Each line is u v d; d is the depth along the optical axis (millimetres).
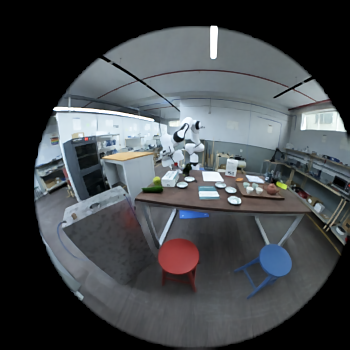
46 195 1574
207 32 529
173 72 1518
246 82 1765
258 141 3240
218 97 2756
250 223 1484
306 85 923
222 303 564
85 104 1886
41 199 1332
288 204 681
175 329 362
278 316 338
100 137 2039
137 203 1864
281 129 2844
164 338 285
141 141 4063
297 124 2333
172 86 2333
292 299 421
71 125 1130
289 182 2557
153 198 732
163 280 651
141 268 781
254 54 785
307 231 1139
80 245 332
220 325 391
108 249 491
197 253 646
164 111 5284
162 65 1293
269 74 1170
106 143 2107
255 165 3648
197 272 854
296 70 716
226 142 3459
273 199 756
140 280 706
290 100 1835
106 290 510
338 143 1001
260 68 1091
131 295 552
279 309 390
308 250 839
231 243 1178
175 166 4273
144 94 2634
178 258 606
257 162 3584
